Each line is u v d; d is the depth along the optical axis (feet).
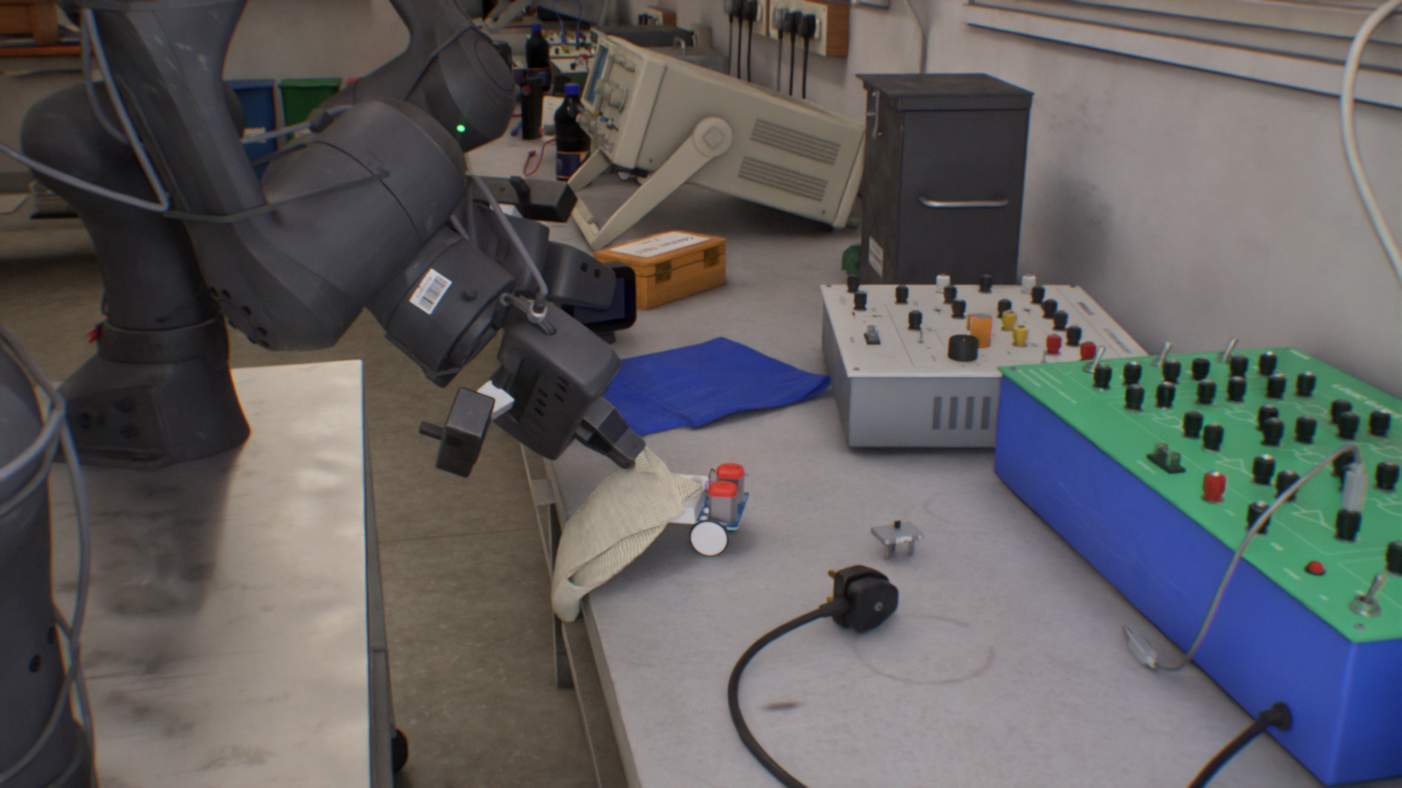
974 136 4.442
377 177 2.704
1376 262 3.322
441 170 2.810
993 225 4.551
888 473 3.552
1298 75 3.500
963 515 3.305
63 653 3.418
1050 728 2.440
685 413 3.889
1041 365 3.417
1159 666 2.598
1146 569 2.766
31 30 13.815
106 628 3.538
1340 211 3.440
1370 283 3.348
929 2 6.057
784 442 3.760
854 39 7.116
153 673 3.329
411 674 7.096
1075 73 4.767
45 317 13.359
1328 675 2.211
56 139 4.057
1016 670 2.628
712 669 2.631
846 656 2.677
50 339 12.669
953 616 2.830
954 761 2.345
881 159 4.712
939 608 2.862
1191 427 2.928
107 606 3.650
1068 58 4.811
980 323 3.753
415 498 9.232
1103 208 4.638
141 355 4.514
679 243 5.215
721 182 5.944
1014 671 2.624
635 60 5.813
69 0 4.169
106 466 4.563
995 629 2.778
